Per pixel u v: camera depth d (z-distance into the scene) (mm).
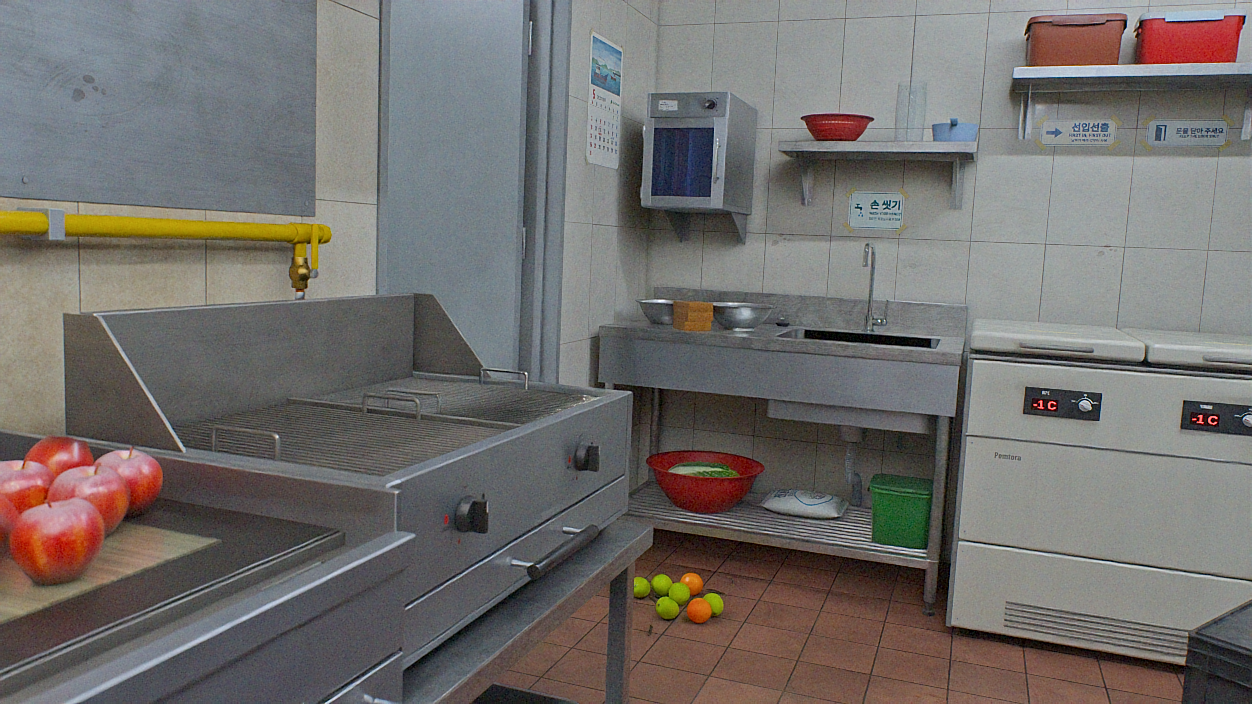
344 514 1050
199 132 1617
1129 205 3226
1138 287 3239
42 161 1353
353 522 1047
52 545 825
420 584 1141
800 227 3622
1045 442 2712
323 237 1855
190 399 1392
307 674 883
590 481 1635
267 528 1040
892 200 3493
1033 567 2756
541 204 3017
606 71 3279
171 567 910
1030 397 2712
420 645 1148
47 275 1377
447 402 1651
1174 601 2635
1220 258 3147
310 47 1861
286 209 1834
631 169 3591
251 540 998
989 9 3324
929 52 3405
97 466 982
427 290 3175
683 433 3863
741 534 3209
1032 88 3287
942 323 3452
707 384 3184
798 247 3632
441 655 1219
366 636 968
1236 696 1802
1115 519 2668
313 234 1793
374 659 985
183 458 1130
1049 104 3284
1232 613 1969
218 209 1671
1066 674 2627
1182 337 2840
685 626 2845
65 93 1378
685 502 3405
